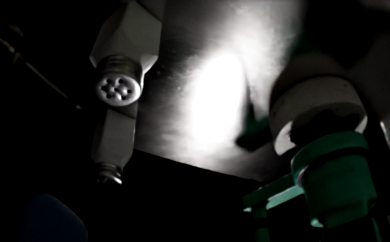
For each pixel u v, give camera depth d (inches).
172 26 10.64
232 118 15.45
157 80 12.94
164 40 11.17
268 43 11.47
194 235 63.52
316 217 10.99
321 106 12.08
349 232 9.67
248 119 15.58
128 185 99.59
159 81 13.00
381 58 11.95
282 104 13.70
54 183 98.79
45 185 100.59
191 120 15.42
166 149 17.60
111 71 7.48
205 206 100.96
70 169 89.53
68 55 11.28
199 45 11.47
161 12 10.08
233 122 15.74
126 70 7.60
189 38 11.16
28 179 96.66
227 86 13.48
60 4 9.18
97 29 10.40
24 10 9.02
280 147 14.65
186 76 12.85
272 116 14.55
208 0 9.76
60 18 9.70
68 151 80.38
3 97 12.87
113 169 12.66
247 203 17.16
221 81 13.20
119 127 14.02
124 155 13.36
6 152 80.33
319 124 12.79
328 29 10.77
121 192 104.60
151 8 9.90
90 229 95.05
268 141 17.46
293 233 51.16
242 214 61.02
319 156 11.51
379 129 17.25
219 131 16.34
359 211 9.86
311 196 11.67
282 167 20.41
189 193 70.93
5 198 94.52
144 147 17.32
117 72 7.51
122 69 7.54
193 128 16.00
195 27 10.74
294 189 15.23
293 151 14.93
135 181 97.03
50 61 11.40
